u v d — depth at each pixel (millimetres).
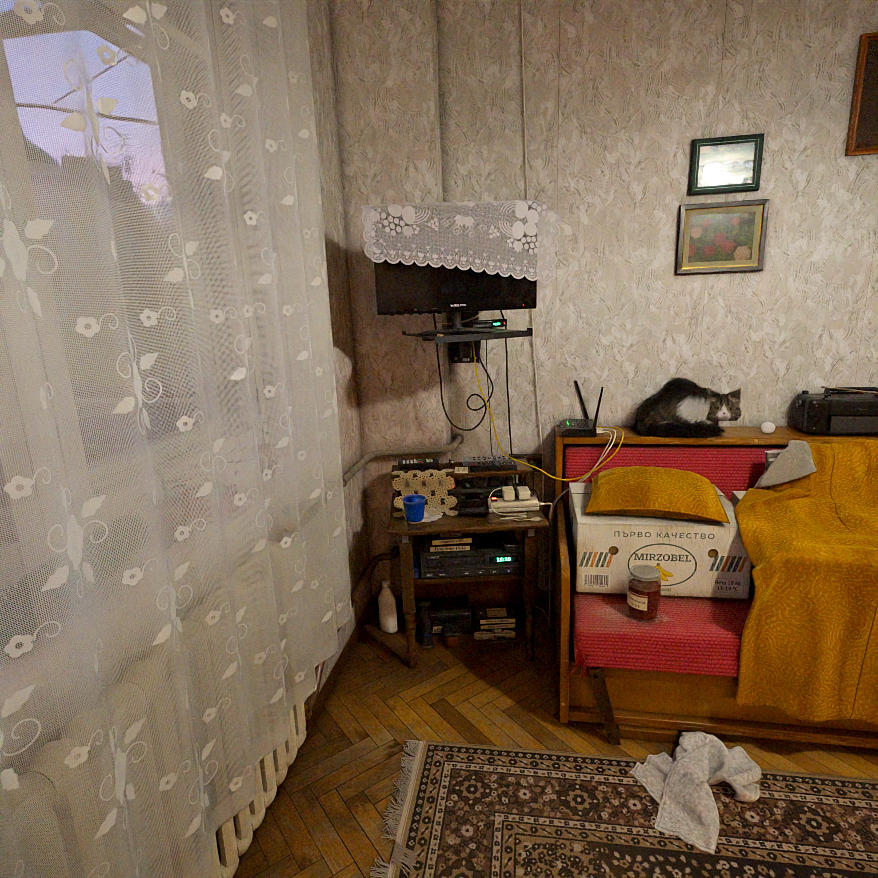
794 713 1568
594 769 1634
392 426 2322
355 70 2032
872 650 1521
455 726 1824
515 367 2314
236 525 1172
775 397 2181
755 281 2099
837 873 1333
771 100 1962
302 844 1455
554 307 2234
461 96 2113
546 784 1591
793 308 2100
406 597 2032
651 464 2140
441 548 2066
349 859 1412
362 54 2016
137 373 890
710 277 2120
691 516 1721
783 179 2010
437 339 1739
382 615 2331
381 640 2292
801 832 1432
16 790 743
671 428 2086
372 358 2268
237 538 1178
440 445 2307
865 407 1990
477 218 1773
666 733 1721
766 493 1928
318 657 1779
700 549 1727
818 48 1908
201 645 1053
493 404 2365
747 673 1592
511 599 2436
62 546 713
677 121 2020
